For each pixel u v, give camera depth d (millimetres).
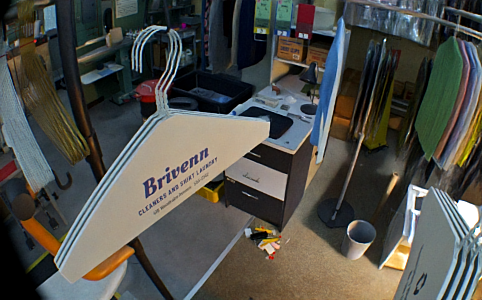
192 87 3161
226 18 2138
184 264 1739
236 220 2193
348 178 2120
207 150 355
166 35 3966
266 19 1395
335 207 2343
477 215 1606
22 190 272
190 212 2196
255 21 1413
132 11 3656
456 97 1169
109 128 3098
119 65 3414
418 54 3513
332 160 3035
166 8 210
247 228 2133
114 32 3103
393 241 1773
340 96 3236
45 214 1681
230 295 1578
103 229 228
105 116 3331
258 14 1390
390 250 1733
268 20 1395
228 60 2531
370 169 2941
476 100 1073
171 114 279
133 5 3623
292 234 2122
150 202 287
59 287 604
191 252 1846
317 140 1599
